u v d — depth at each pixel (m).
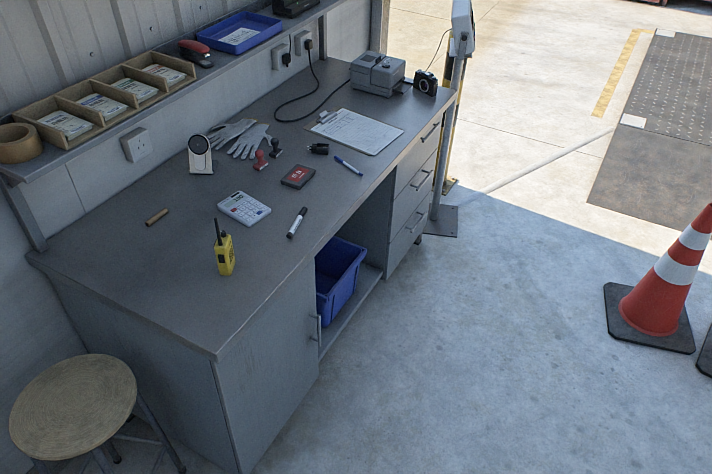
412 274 2.749
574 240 2.974
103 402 1.462
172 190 1.755
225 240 1.420
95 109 1.408
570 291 2.689
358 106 2.203
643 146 3.569
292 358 1.828
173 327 1.341
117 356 1.710
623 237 3.002
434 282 2.711
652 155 3.504
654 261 2.865
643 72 4.363
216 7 1.878
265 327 1.559
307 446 2.058
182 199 1.721
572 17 5.496
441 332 2.477
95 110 1.351
